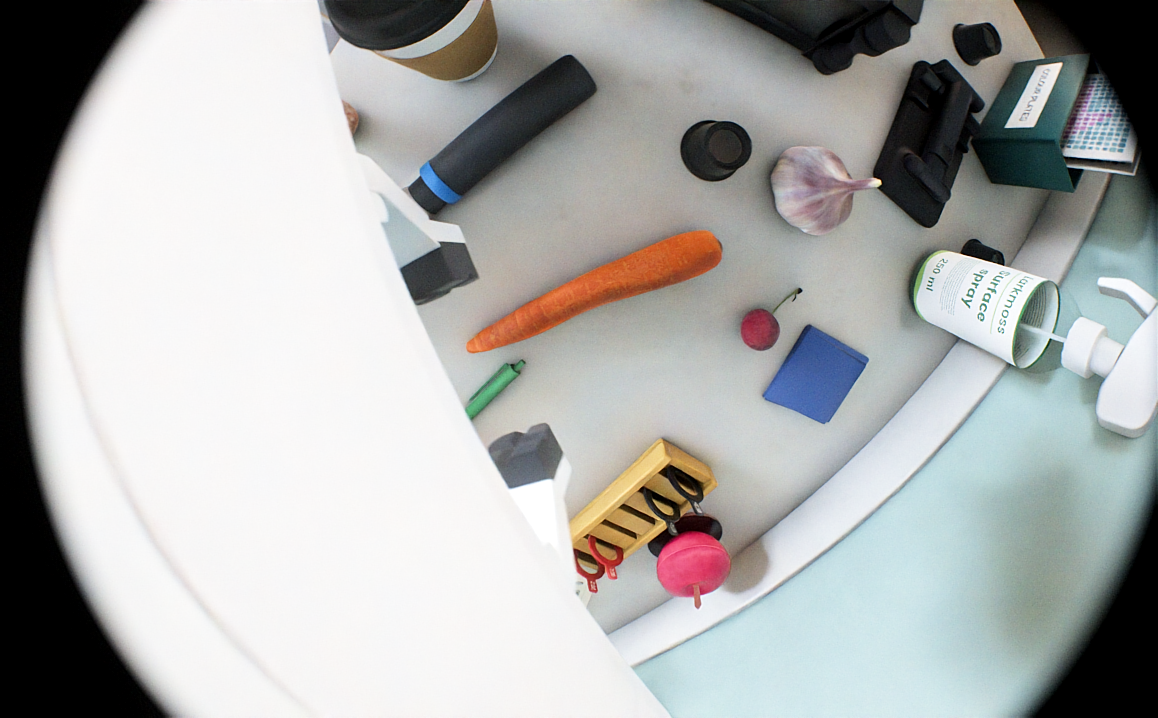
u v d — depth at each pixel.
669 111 0.202
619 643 0.393
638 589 0.376
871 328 0.265
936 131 0.185
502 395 0.270
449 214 0.220
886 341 0.270
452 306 0.243
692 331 0.258
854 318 0.261
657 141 0.210
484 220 0.223
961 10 0.156
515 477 0.085
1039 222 0.223
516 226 0.226
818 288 0.250
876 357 0.275
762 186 0.222
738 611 0.313
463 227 0.224
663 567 0.297
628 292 0.223
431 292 0.077
